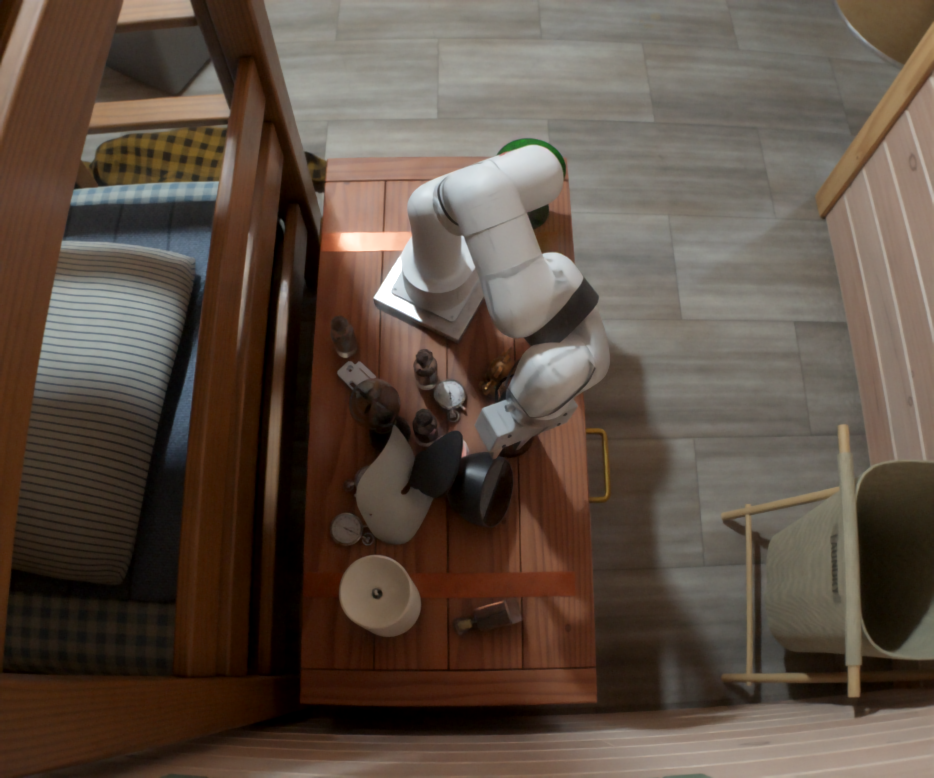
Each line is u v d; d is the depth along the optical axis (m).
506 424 1.024
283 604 1.451
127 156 2.051
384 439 1.310
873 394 1.844
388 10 2.310
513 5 2.321
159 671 1.240
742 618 1.745
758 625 1.740
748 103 2.212
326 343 1.413
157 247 1.468
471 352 1.410
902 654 1.181
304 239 1.695
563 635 1.255
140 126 1.459
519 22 2.297
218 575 1.045
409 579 1.066
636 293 2.004
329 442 1.355
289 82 2.216
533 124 2.170
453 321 1.404
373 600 1.083
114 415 1.256
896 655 1.102
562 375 0.934
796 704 1.524
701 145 2.158
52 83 0.570
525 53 2.256
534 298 0.920
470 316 1.412
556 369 0.934
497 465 1.257
